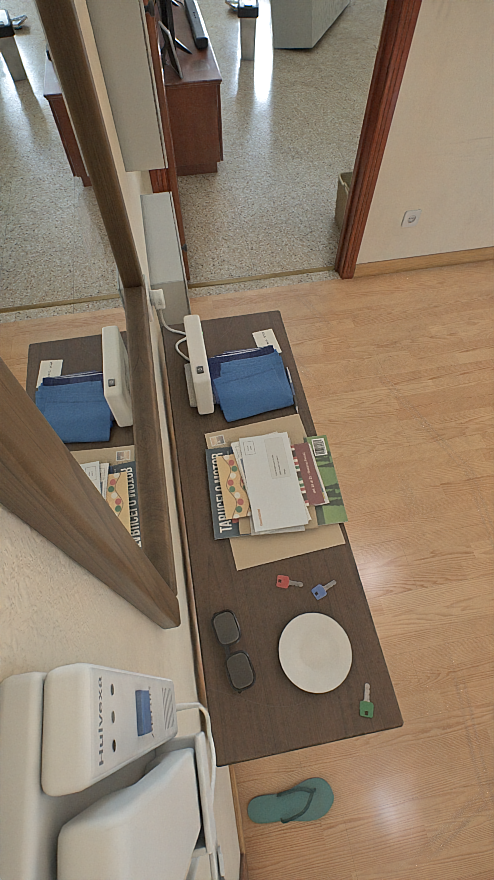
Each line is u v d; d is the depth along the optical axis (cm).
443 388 209.4
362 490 184.5
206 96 256.3
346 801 135.1
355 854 129.2
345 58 375.0
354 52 380.4
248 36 359.5
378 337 224.9
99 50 87.9
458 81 171.3
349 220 220.2
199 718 78.7
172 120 263.6
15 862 14.0
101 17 83.8
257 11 345.8
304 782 136.2
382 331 226.8
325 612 85.7
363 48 384.1
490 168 205.1
